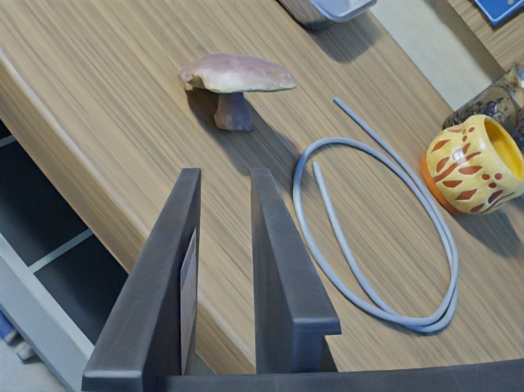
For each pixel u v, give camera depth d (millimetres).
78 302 494
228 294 182
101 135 183
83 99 186
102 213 182
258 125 247
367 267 244
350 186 272
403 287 254
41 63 182
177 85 224
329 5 380
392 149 318
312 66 316
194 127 217
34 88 174
